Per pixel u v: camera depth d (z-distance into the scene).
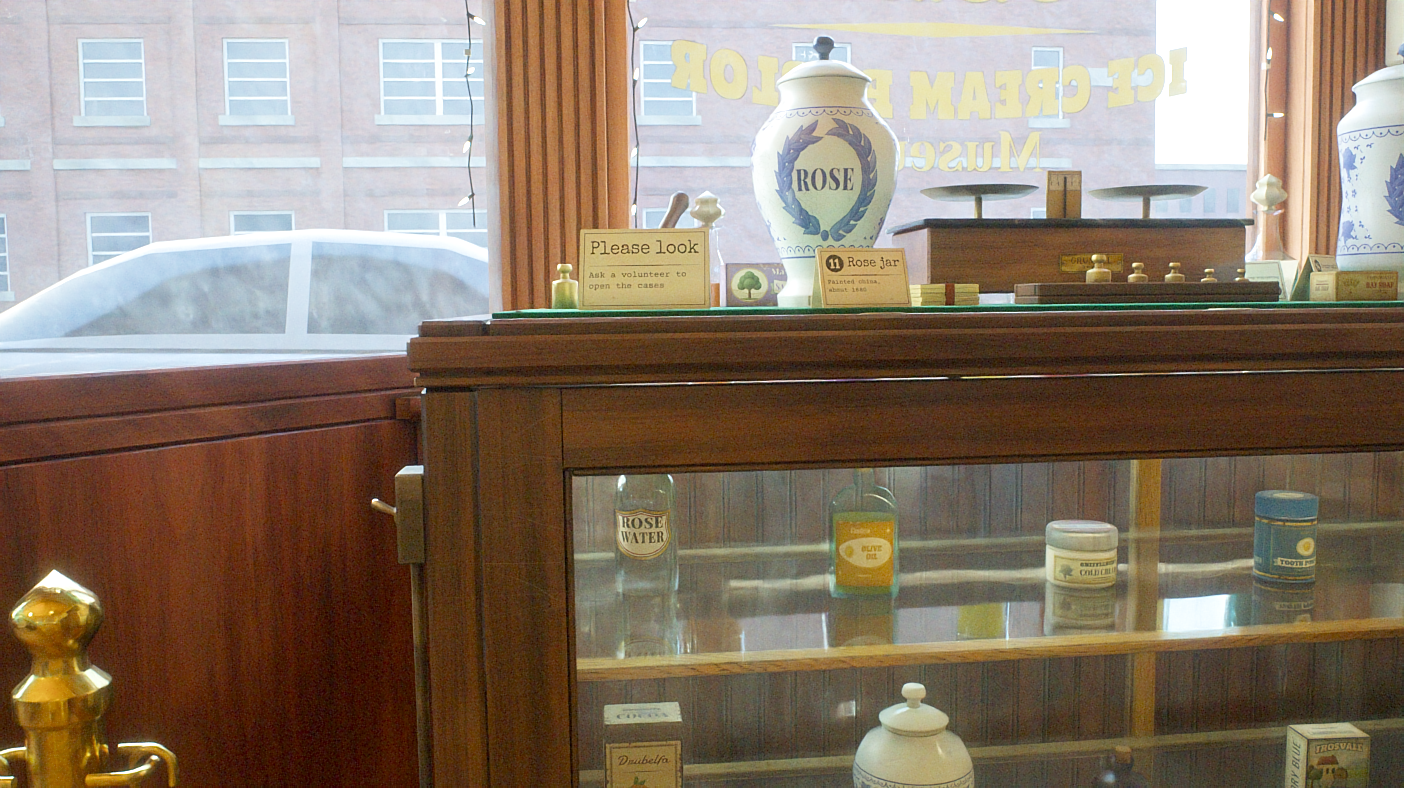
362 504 1.531
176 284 4.239
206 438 1.338
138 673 1.268
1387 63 1.833
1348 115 1.220
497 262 1.789
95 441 1.223
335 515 1.493
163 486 1.287
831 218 1.072
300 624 1.452
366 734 1.549
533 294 1.746
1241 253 1.252
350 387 1.513
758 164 1.098
